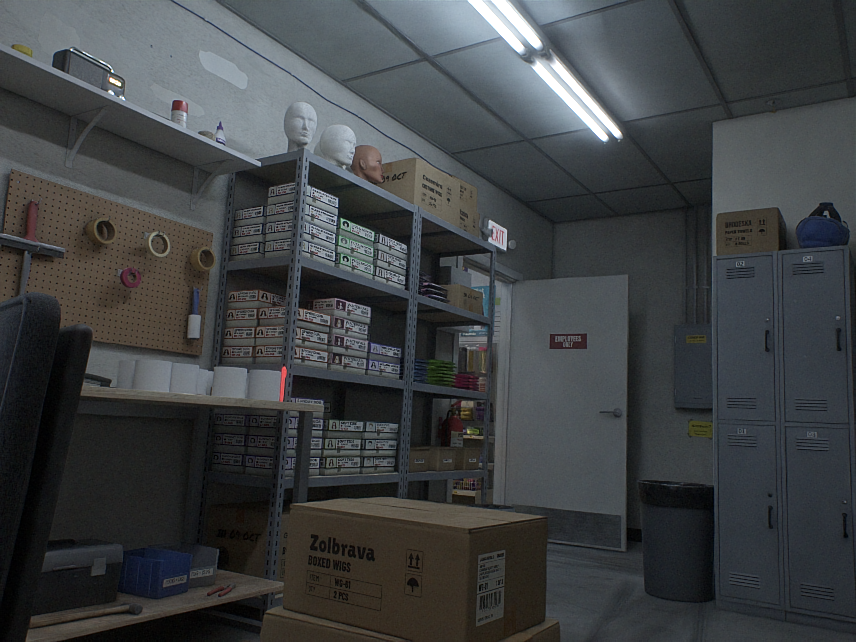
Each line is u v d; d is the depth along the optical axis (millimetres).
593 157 5135
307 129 3351
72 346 582
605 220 6518
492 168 5458
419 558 1344
